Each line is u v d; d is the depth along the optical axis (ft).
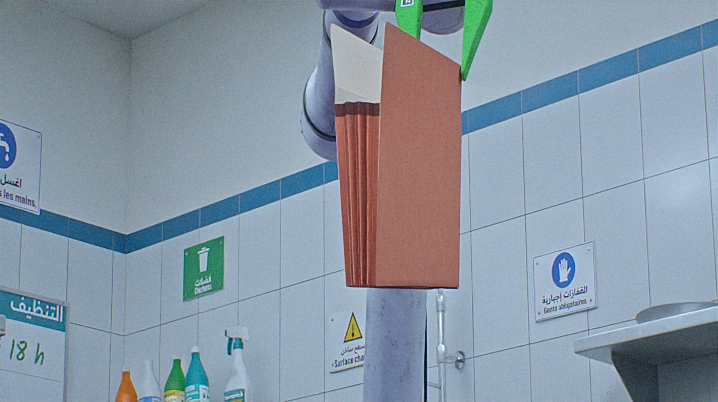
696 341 12.969
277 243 17.258
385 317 9.997
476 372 15.071
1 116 18.014
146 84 19.320
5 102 18.087
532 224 14.904
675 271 13.748
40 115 18.428
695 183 13.756
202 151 18.384
